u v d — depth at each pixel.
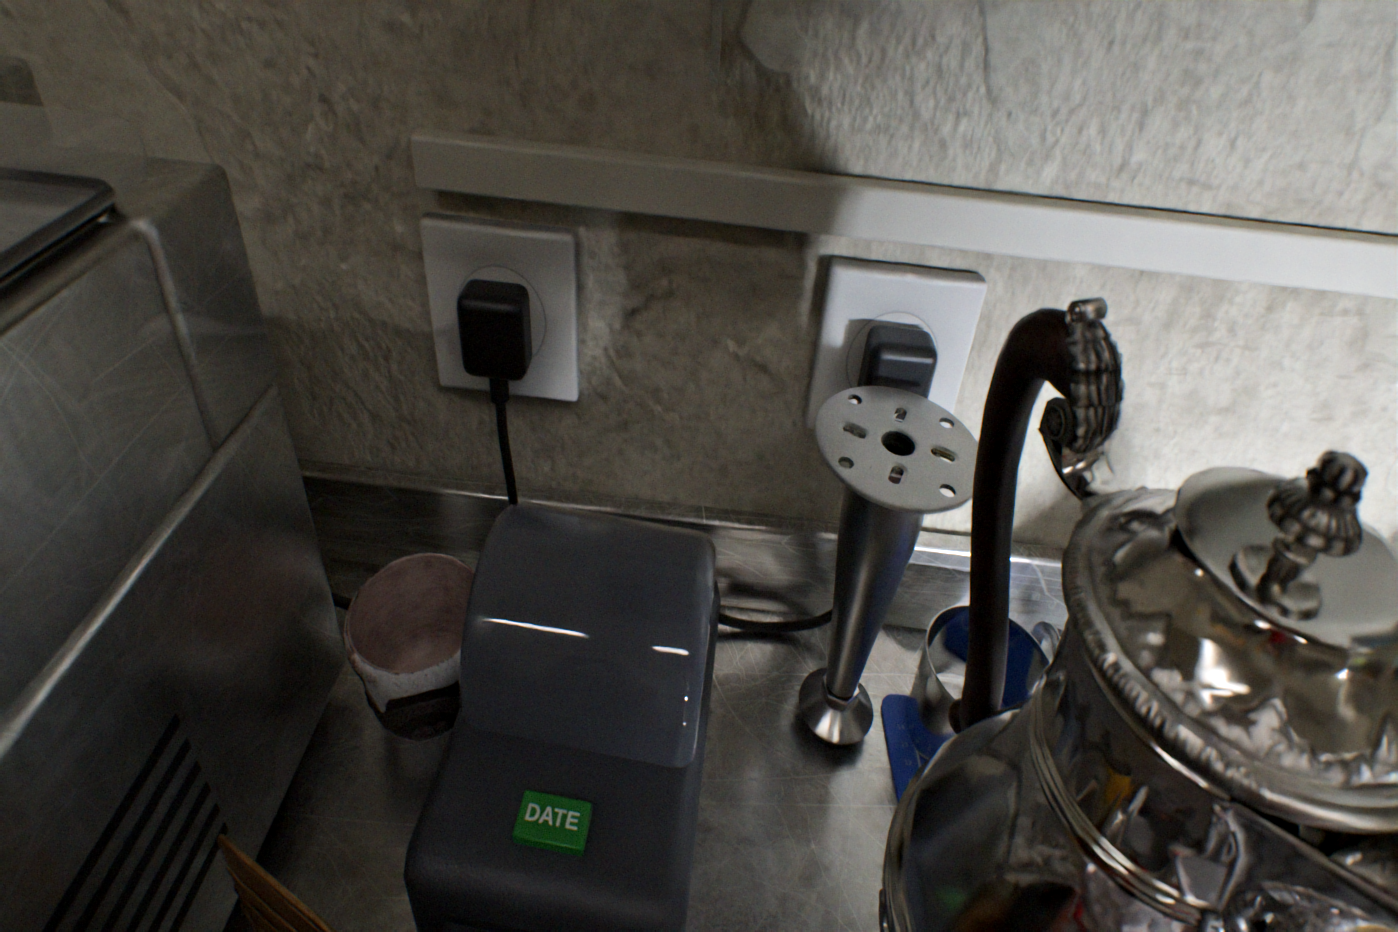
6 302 0.209
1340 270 0.363
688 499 0.477
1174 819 0.183
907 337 0.382
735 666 0.464
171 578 0.274
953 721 0.322
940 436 0.349
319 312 0.428
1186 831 0.182
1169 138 0.351
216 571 0.300
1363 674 0.158
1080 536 0.208
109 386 0.239
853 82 0.348
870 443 0.341
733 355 0.423
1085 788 0.204
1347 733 0.159
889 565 0.356
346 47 0.356
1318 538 0.164
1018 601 0.476
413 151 0.365
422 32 0.350
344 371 0.446
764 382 0.430
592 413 0.449
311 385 0.453
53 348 0.217
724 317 0.412
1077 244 0.365
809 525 0.465
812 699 0.431
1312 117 0.342
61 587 0.226
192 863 0.298
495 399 0.411
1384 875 0.152
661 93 0.356
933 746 0.414
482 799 0.311
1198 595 0.172
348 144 0.379
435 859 0.294
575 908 0.288
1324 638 0.158
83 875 0.242
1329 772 0.158
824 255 0.390
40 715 0.222
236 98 0.371
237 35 0.356
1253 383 0.410
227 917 0.326
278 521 0.343
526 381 0.427
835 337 0.400
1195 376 0.410
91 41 0.362
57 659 0.229
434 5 0.344
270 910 0.255
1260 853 0.174
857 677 0.411
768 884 0.373
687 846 0.308
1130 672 0.177
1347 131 0.344
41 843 0.226
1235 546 0.176
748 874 0.376
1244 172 0.356
